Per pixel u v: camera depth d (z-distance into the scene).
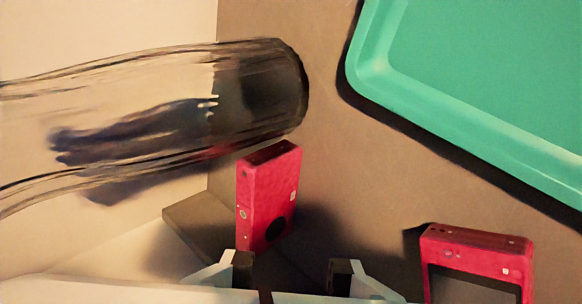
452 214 0.207
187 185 0.422
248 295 0.109
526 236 0.182
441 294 0.207
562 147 0.157
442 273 0.202
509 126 0.168
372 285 0.136
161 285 0.112
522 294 0.174
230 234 0.351
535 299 0.190
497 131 0.170
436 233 0.202
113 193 0.344
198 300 0.104
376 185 0.237
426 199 0.215
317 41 0.232
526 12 0.150
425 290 0.213
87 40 0.255
